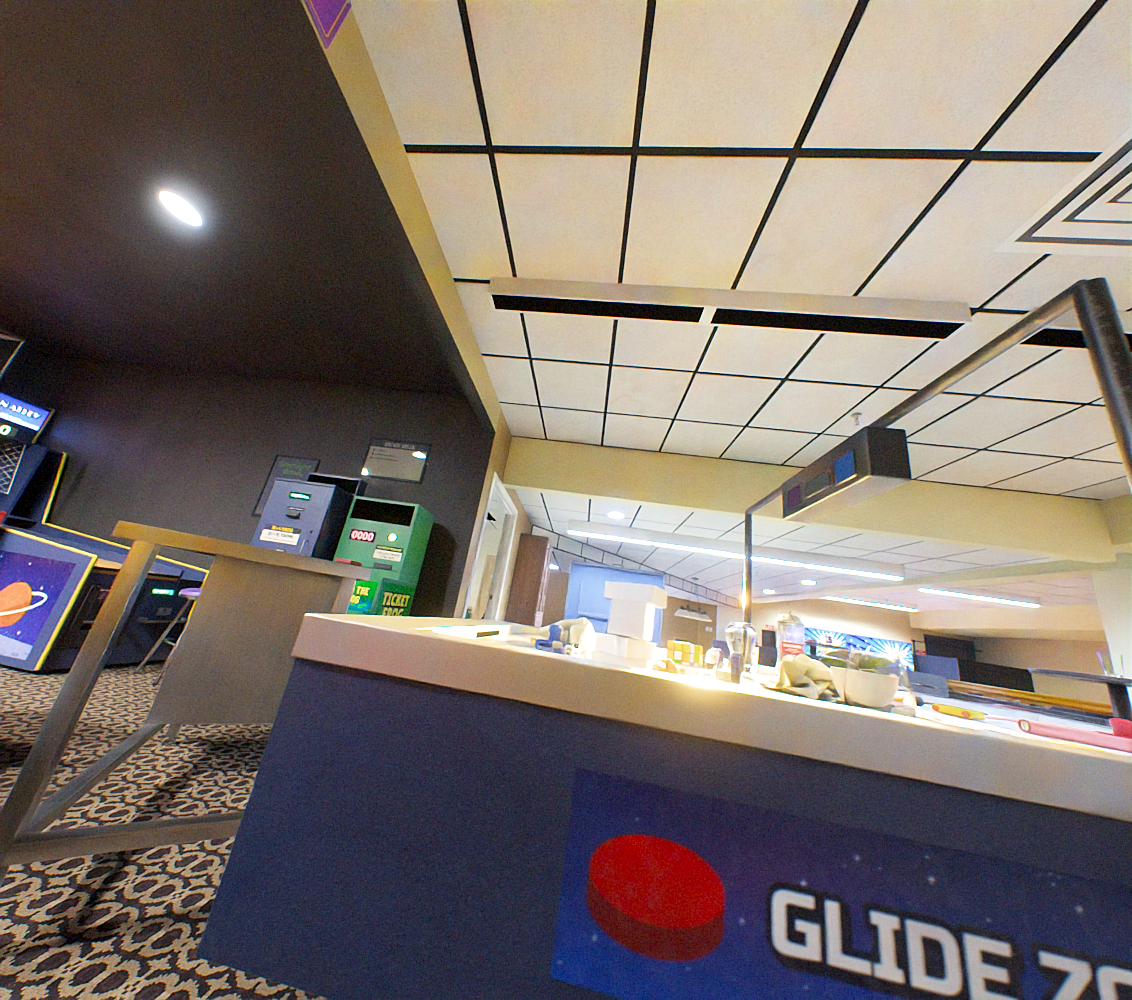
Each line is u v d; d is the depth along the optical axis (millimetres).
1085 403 2224
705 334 2180
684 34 1112
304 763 458
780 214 1525
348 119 1244
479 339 2532
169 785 1341
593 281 1962
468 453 3229
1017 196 1349
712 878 394
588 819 418
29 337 3671
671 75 1198
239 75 1443
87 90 1573
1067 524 3192
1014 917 367
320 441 3384
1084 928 361
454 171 1567
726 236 1641
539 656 470
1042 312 587
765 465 3562
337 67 1147
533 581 4728
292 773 456
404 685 476
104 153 1816
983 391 2256
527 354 2601
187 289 2647
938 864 383
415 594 2893
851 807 403
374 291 2384
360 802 441
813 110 1226
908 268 1647
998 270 1595
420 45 1224
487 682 465
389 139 1423
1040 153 1237
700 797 416
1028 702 4068
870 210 1462
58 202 2126
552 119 1352
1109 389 495
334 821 437
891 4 1005
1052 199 1338
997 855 382
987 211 1405
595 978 377
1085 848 378
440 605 2852
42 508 3341
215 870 1006
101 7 1322
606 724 445
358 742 460
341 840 431
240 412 3553
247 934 411
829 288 1792
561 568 8344
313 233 2053
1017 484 3187
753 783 416
